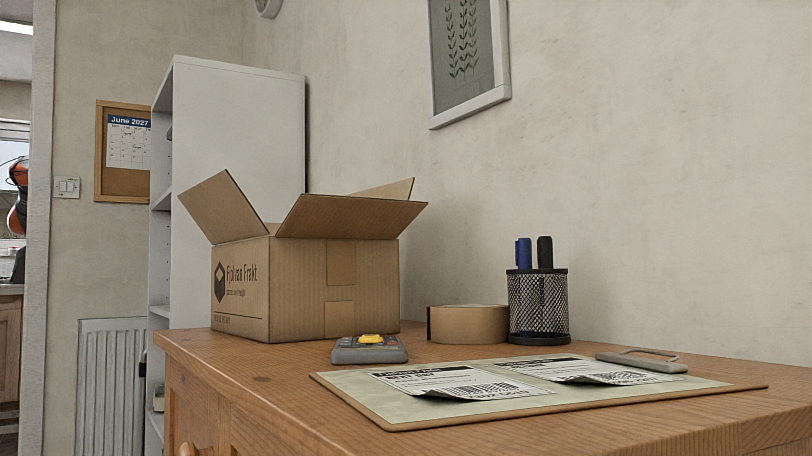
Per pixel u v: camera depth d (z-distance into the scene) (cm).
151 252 207.3
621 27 78.0
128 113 234.6
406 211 86.9
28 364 211.5
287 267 83.8
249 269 89.3
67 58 226.4
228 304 97.6
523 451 30.4
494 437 33.1
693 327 67.9
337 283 87.8
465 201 108.4
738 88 64.0
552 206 88.5
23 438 209.1
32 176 216.5
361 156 148.8
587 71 83.0
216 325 102.9
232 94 170.6
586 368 53.9
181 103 163.3
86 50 229.9
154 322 206.1
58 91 224.1
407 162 127.9
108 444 218.3
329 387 47.4
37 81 219.6
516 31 96.8
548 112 89.7
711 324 66.0
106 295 226.6
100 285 225.8
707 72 67.2
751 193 62.5
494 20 98.3
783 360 59.3
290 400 44.0
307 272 85.5
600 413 38.3
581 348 71.3
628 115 76.7
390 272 93.3
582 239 83.1
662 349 71.4
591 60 82.4
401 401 41.3
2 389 366.8
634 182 75.6
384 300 92.3
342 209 81.5
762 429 37.2
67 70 226.1
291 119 178.9
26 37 353.3
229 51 257.6
